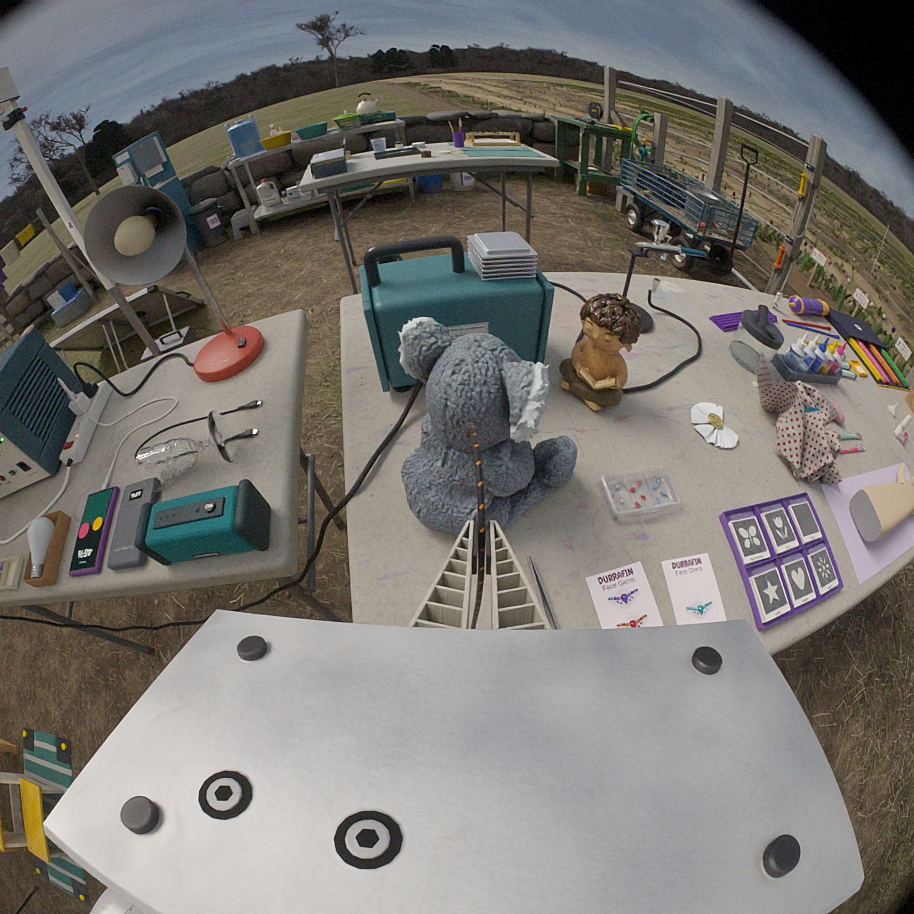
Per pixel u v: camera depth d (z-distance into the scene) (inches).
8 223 1656.02
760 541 13.14
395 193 114.10
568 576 14.70
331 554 49.46
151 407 24.44
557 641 2.56
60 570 19.24
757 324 15.78
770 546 12.94
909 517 10.22
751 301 21.79
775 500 13.64
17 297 117.39
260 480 19.33
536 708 2.07
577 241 80.71
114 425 24.59
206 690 2.42
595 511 15.74
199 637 2.98
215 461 20.55
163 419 23.41
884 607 27.31
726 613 12.51
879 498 10.25
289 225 111.67
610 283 23.62
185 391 24.36
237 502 15.61
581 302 22.65
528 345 17.66
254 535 15.98
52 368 22.53
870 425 14.17
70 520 20.92
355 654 2.71
